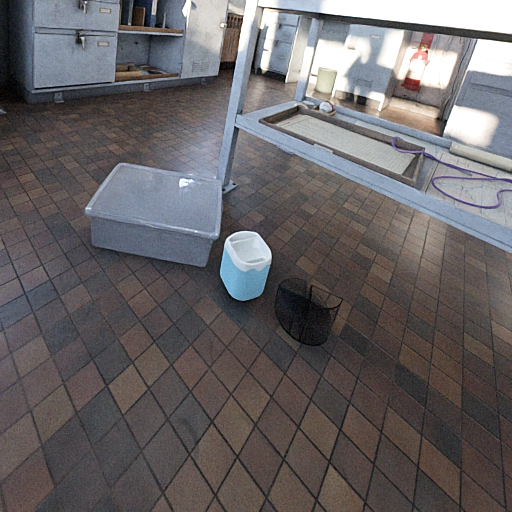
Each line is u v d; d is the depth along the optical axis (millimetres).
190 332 638
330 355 633
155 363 574
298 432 506
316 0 869
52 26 1669
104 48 1943
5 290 671
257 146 1627
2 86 1992
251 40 1042
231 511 416
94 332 612
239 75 1077
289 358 616
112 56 2003
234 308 705
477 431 542
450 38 2769
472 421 555
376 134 1137
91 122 1626
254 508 421
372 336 686
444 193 796
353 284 821
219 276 785
